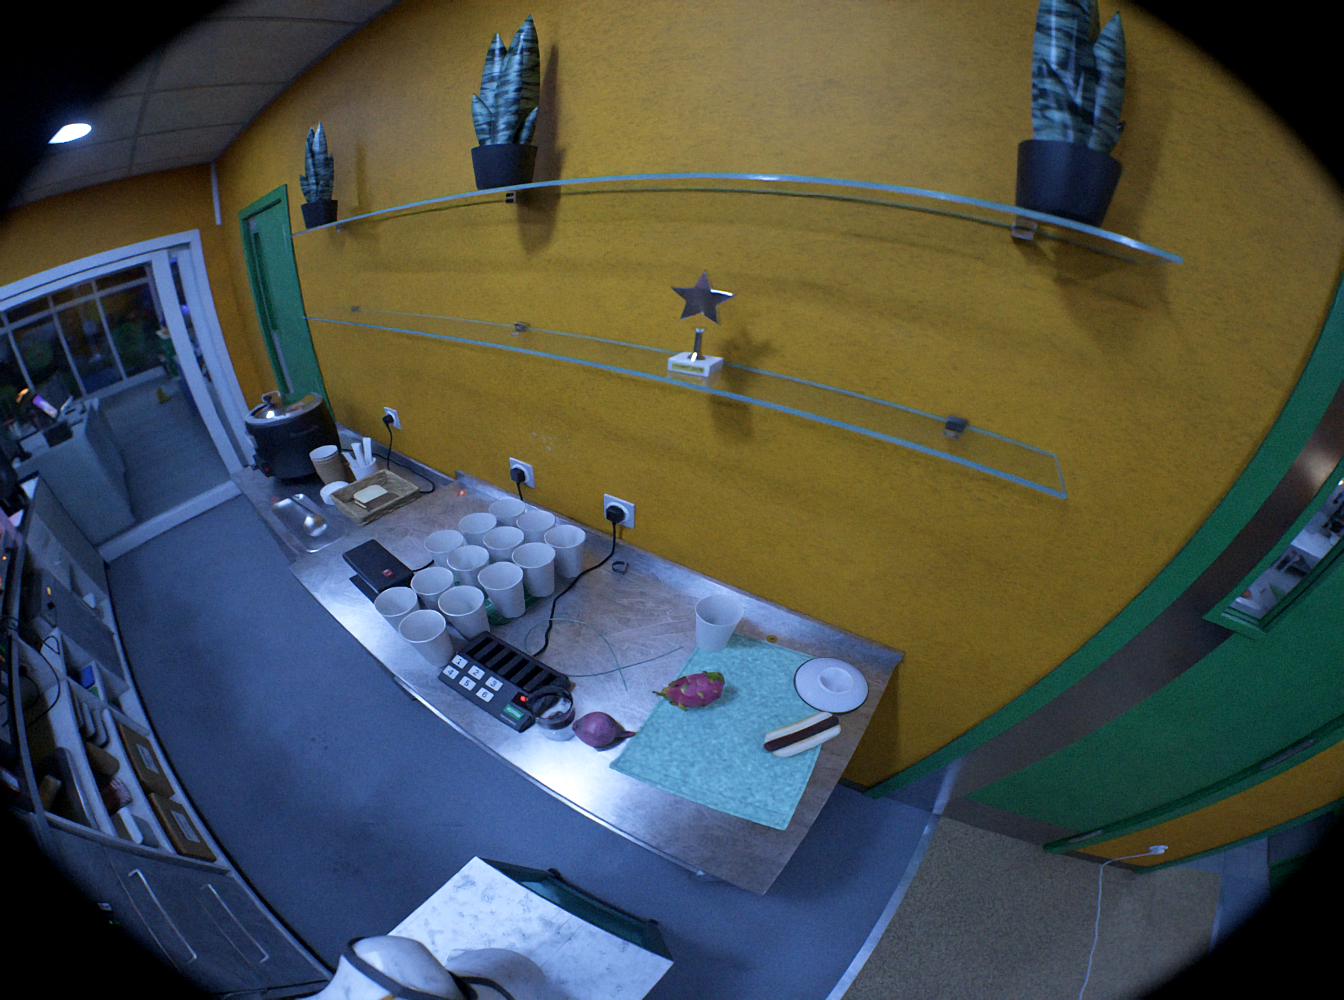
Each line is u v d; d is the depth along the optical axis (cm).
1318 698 37.9
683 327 75.8
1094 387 47.7
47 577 98.3
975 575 73.0
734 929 93.3
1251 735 50.1
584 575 111.9
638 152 58.9
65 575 115.6
